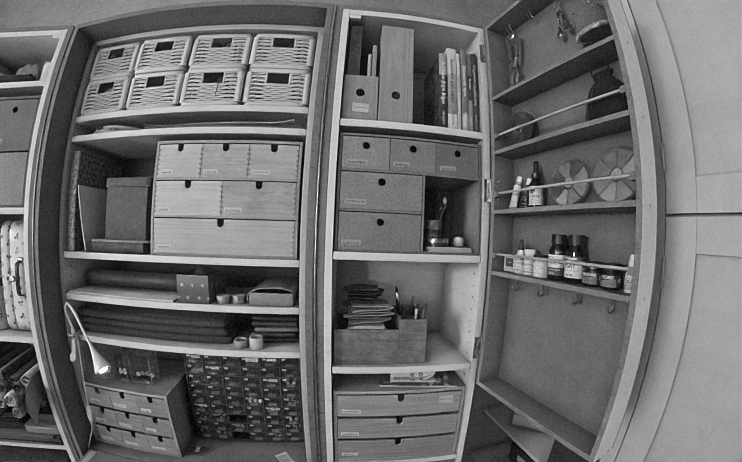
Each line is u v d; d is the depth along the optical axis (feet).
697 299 1.410
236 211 2.325
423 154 2.253
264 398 2.780
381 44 2.190
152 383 2.310
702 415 1.166
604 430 1.164
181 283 2.225
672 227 1.639
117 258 2.034
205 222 2.265
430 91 2.535
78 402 1.842
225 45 2.388
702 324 1.341
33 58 1.471
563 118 1.768
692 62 1.241
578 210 1.557
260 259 2.356
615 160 1.382
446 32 2.290
